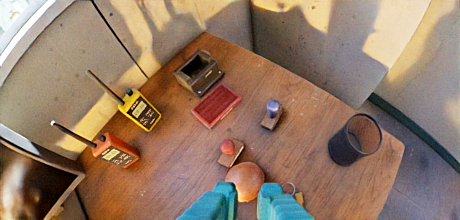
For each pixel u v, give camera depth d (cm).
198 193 35.8
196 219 11.0
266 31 79.1
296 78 46.2
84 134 43.8
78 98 37.8
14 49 17.3
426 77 65.4
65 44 28.8
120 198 36.8
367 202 28.4
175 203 35.2
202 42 58.6
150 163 40.6
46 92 29.3
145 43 47.0
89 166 42.1
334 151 35.2
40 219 22.7
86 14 29.4
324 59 67.4
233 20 71.1
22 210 17.9
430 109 72.8
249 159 38.0
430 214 61.1
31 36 19.6
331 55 63.2
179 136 43.0
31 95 26.0
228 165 36.0
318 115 40.2
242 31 80.4
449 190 61.7
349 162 33.3
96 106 43.7
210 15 60.1
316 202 31.1
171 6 46.4
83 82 37.2
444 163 73.7
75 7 26.4
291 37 71.5
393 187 81.7
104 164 41.9
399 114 97.4
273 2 63.3
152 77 54.3
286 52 80.8
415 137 92.1
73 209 34.4
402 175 83.1
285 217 11.7
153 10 42.8
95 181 39.7
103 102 45.1
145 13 41.6
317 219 29.3
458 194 55.4
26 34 18.4
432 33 48.6
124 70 46.0
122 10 36.1
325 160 35.0
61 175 25.0
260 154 38.1
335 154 34.9
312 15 56.0
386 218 73.2
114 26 36.8
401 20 32.8
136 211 34.9
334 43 58.1
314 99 42.4
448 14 34.8
